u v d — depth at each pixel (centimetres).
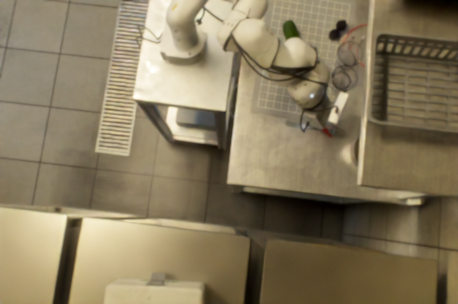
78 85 231.0
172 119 212.6
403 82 98.9
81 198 221.7
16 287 105.9
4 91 230.5
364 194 137.1
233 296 105.5
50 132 227.0
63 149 225.6
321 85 113.5
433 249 122.7
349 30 145.2
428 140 97.1
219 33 108.1
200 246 107.3
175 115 213.0
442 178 95.8
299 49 106.8
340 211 220.4
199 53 137.9
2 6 238.0
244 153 139.2
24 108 229.1
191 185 222.6
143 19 236.7
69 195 222.0
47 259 106.9
